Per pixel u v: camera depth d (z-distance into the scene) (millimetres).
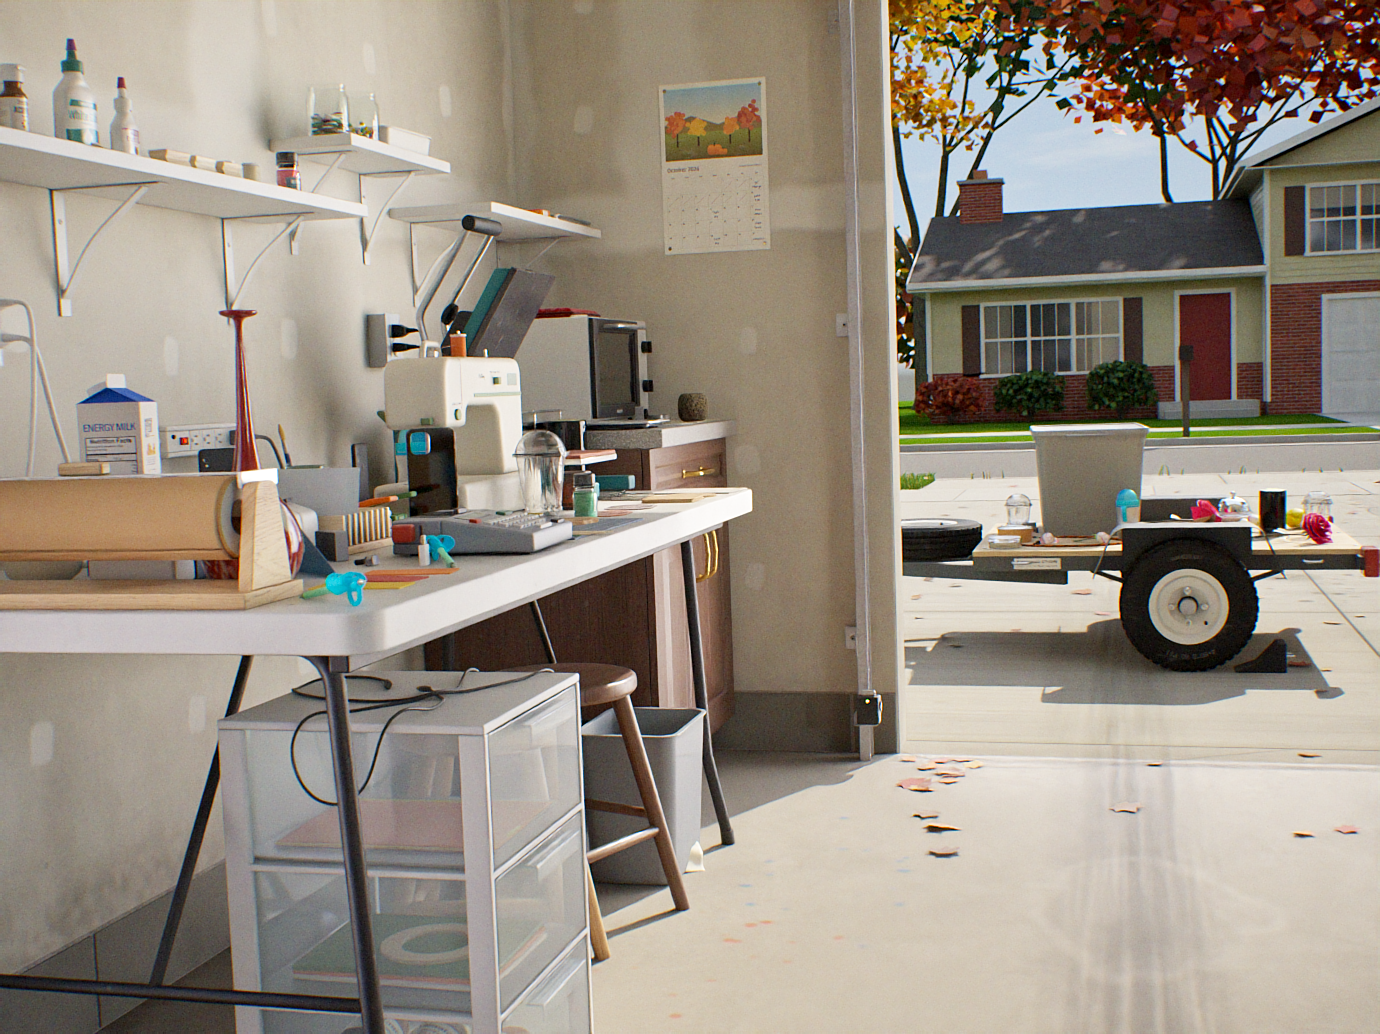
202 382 2834
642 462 3540
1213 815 3510
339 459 3324
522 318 3344
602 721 3315
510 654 3652
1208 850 3258
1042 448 5764
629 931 2899
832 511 4179
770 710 4268
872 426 4132
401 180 3625
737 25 4126
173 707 2735
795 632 4234
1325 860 3165
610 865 3168
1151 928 2816
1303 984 2538
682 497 3135
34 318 2399
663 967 2713
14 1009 2332
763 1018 2480
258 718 2077
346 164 3274
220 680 2878
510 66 4281
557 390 3818
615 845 2873
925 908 2965
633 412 4083
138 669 2640
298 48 3179
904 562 5792
